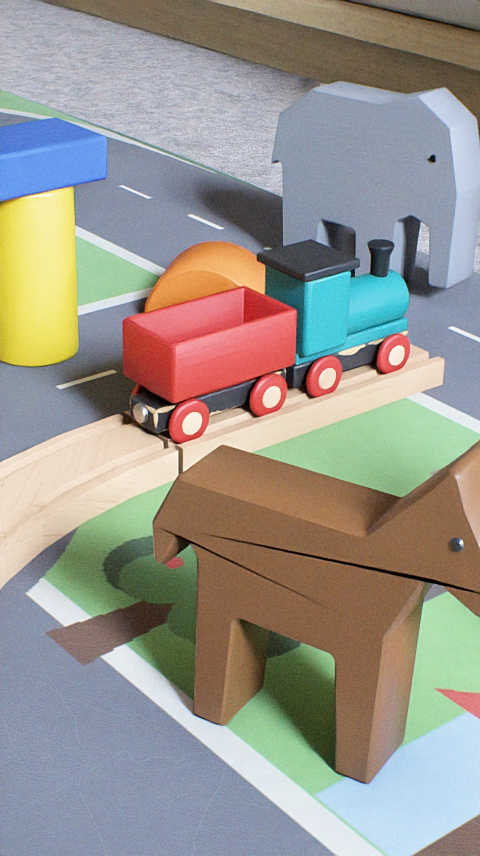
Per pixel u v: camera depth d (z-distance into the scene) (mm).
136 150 963
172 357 538
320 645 390
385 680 386
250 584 395
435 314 713
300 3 1123
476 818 390
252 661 425
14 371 643
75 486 531
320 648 390
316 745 416
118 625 468
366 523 373
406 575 366
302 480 393
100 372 644
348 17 1086
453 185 691
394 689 395
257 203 866
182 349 539
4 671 445
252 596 396
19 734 418
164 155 954
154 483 550
